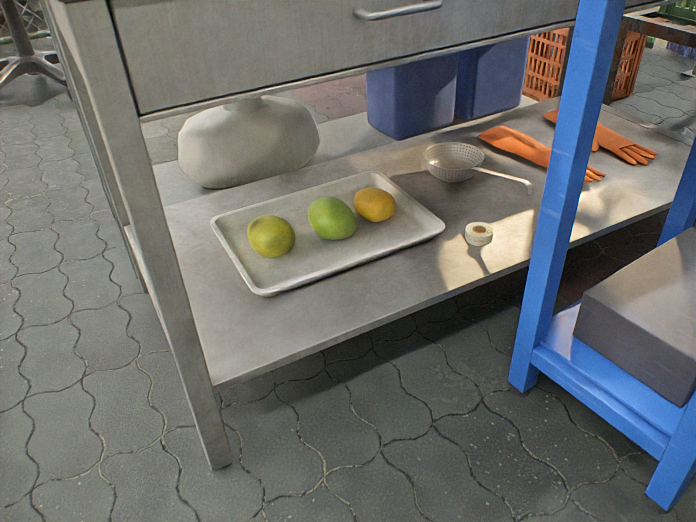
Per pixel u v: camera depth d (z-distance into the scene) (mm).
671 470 844
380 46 720
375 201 1183
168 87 624
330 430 1055
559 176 814
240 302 1048
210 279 1107
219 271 1126
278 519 923
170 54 608
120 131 621
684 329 874
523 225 1207
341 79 2533
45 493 978
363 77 2541
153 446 1044
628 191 1297
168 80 621
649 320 893
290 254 1156
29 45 2488
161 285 748
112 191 1220
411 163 1450
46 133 2200
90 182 1867
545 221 868
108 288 1420
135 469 1008
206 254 1173
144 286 1379
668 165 1385
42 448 1052
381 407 1092
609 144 1454
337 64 705
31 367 1216
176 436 1060
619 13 685
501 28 794
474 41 791
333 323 993
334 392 1126
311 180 1402
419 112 1697
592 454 992
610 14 676
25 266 1509
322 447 1027
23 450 1050
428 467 986
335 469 991
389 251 1130
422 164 1443
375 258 1125
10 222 1690
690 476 847
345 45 697
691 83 2319
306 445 1032
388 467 989
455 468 982
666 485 864
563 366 973
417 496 944
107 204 1749
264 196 1351
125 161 641
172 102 635
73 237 1611
